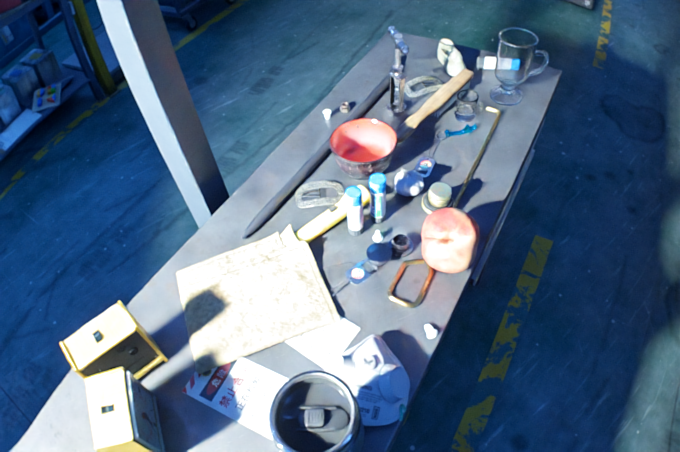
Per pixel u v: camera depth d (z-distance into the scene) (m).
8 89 2.214
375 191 0.696
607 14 2.948
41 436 0.551
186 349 0.636
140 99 0.694
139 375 0.599
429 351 0.608
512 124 0.892
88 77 2.464
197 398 0.589
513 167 0.817
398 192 0.777
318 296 0.664
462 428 1.331
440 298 0.658
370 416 0.530
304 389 0.431
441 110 0.936
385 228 0.748
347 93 0.999
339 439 0.400
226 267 0.710
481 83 0.987
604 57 2.547
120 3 0.548
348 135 0.840
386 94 0.986
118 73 2.679
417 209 0.770
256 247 0.734
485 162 0.830
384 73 1.038
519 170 0.815
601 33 2.744
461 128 0.896
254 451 0.543
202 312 0.659
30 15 2.346
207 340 0.629
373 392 0.532
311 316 0.640
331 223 0.739
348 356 0.563
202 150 0.791
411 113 0.938
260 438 0.553
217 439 0.555
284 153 0.887
